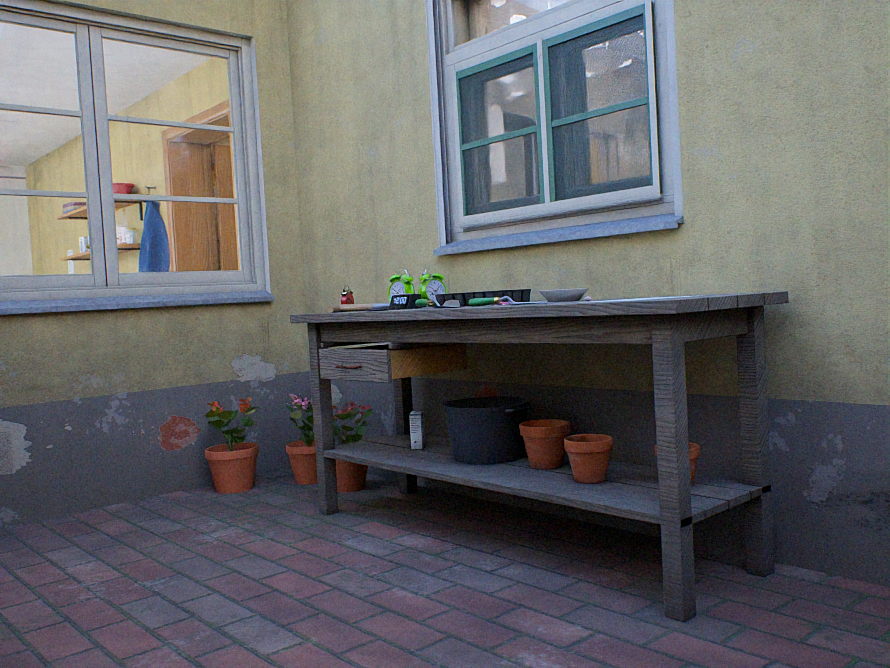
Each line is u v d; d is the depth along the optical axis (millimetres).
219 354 4022
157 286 3878
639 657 1872
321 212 4166
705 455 2600
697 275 2579
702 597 2207
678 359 2040
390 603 2291
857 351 2227
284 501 3556
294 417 3962
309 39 4142
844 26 2196
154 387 3805
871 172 2169
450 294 3026
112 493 3673
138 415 3754
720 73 2474
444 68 3472
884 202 2150
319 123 4125
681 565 2045
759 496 2322
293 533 3049
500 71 3217
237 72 4182
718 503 2174
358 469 3653
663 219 2642
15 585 2629
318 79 4105
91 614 2335
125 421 3714
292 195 4305
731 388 2517
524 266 3134
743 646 1898
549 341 2349
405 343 2889
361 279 3944
